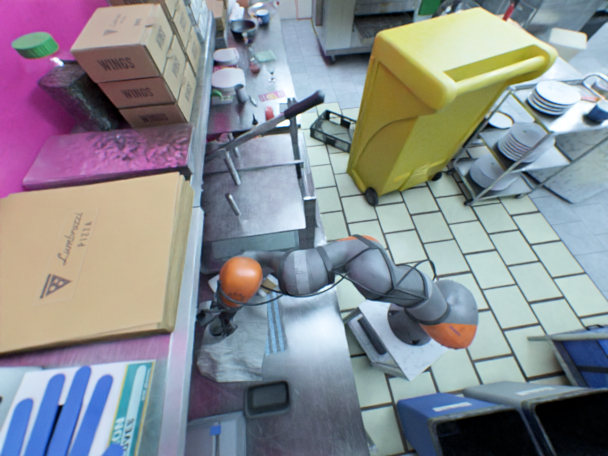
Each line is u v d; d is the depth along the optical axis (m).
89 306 0.326
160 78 0.485
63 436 0.246
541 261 2.029
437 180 2.391
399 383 1.618
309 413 0.839
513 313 1.827
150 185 0.430
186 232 0.435
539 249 2.083
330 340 0.952
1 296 0.335
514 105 3.068
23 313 0.323
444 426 1.474
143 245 0.371
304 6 4.292
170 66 0.525
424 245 2.119
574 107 1.629
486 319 1.809
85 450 0.240
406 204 2.340
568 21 2.992
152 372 0.327
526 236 2.147
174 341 0.349
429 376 1.635
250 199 0.873
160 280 0.342
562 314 1.818
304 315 1.001
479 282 1.949
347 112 3.053
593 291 1.898
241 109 1.692
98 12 0.499
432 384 1.612
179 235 0.403
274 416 0.836
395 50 1.322
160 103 0.531
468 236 2.156
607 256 2.041
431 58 1.242
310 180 1.361
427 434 1.101
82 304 0.328
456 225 2.214
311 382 0.884
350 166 2.401
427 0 4.195
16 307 0.328
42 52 0.430
